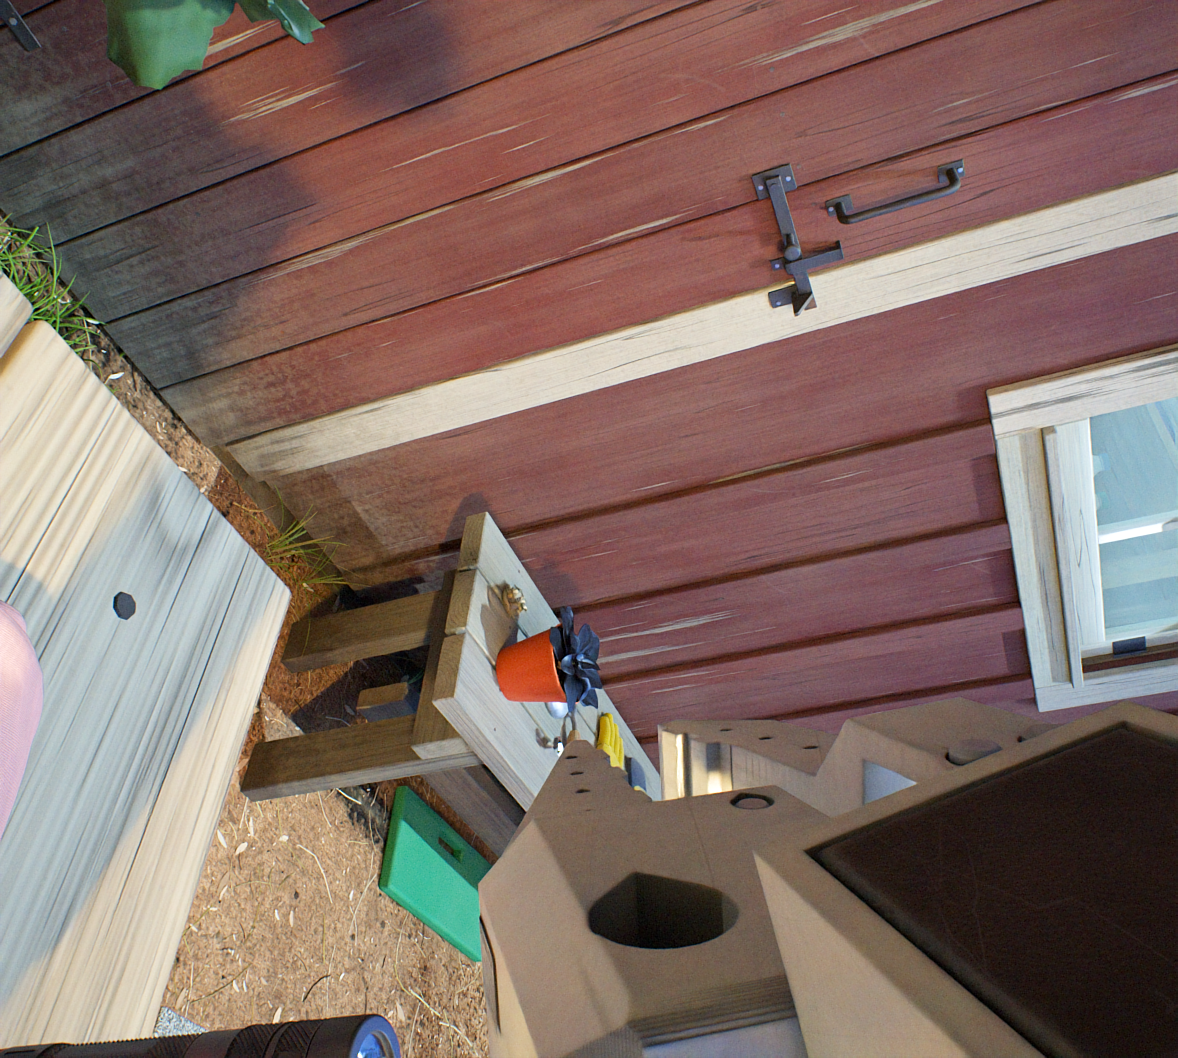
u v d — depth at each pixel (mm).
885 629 2004
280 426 1687
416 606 1777
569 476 1762
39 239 1452
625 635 2068
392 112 1298
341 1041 181
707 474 1744
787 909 66
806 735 158
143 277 1490
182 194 1392
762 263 1428
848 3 1181
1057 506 1711
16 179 1386
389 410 1649
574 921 86
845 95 1257
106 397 330
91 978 277
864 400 1616
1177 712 2163
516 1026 86
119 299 1519
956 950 54
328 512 1852
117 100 1302
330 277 1477
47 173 1378
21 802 269
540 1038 78
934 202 1351
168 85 1296
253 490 1843
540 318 1510
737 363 1576
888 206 1309
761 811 106
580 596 1987
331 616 1841
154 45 188
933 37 1211
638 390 1622
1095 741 72
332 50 1245
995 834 64
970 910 57
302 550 1883
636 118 1289
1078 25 1186
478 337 1539
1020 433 1626
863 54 1221
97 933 282
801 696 2189
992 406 1588
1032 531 1778
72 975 271
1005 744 112
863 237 1393
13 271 1369
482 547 1603
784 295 1460
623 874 93
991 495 1749
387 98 1285
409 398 1629
